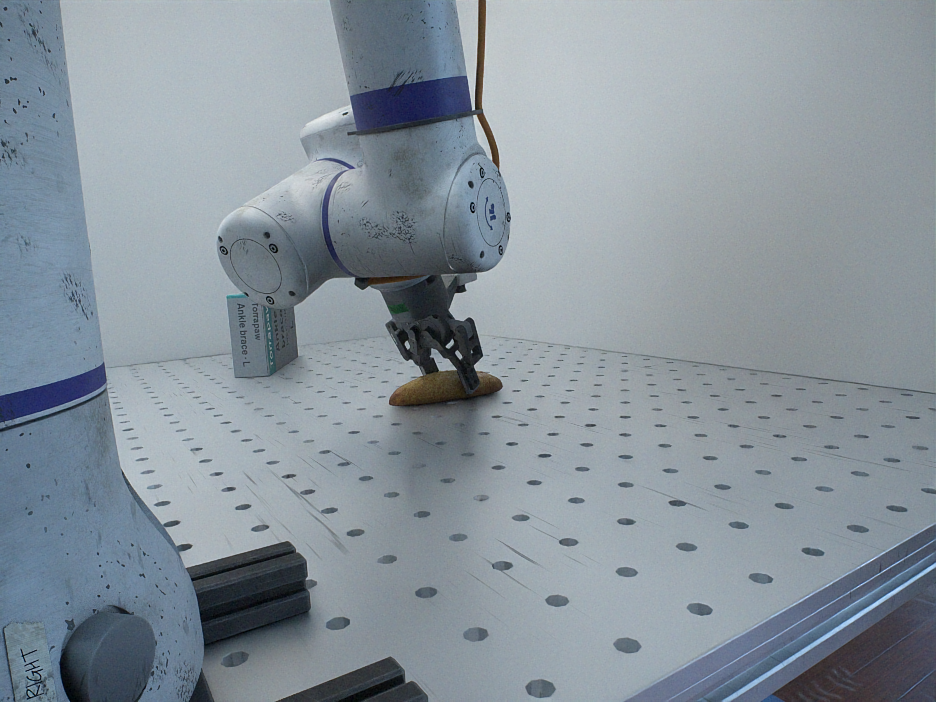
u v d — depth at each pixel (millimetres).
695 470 528
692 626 309
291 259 556
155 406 890
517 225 1376
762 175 892
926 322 741
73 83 1212
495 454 598
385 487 524
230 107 1367
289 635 318
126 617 181
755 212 908
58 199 190
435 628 319
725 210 948
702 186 976
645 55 1036
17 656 160
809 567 359
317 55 1454
